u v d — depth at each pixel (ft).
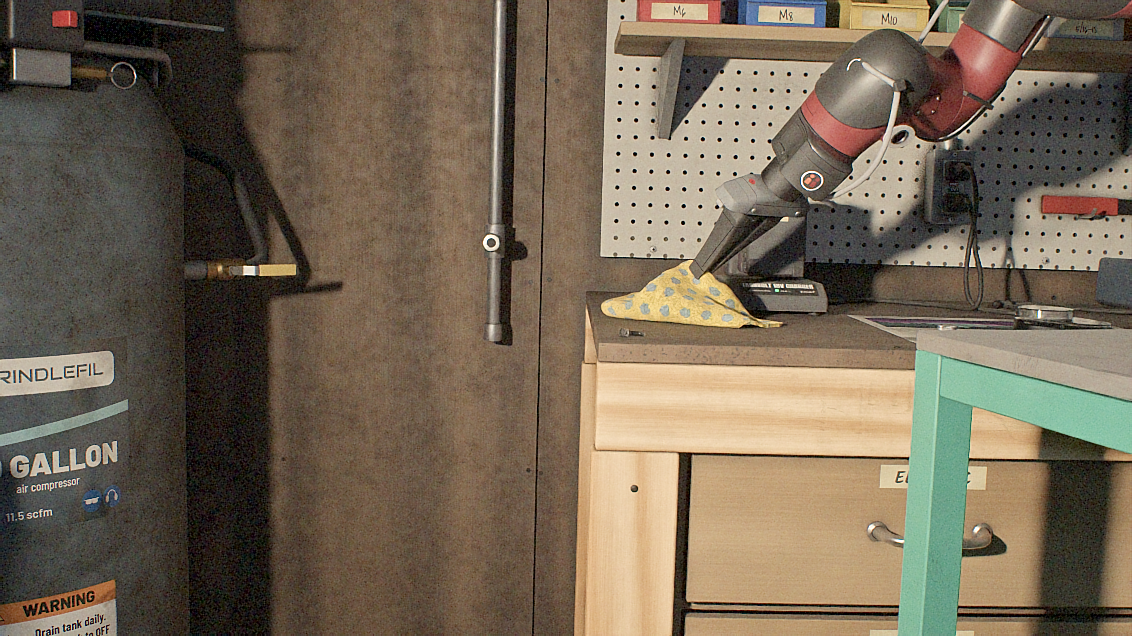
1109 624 3.782
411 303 5.722
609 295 5.461
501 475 5.817
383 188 5.660
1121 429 2.283
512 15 5.574
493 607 5.891
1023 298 5.735
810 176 3.819
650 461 3.646
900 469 3.719
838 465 3.718
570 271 5.709
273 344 5.740
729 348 3.602
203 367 5.750
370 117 5.623
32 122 3.739
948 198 5.352
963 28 3.991
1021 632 3.783
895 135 3.842
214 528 5.840
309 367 5.753
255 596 5.879
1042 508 3.738
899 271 5.717
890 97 3.682
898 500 3.732
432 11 5.570
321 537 5.847
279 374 5.756
